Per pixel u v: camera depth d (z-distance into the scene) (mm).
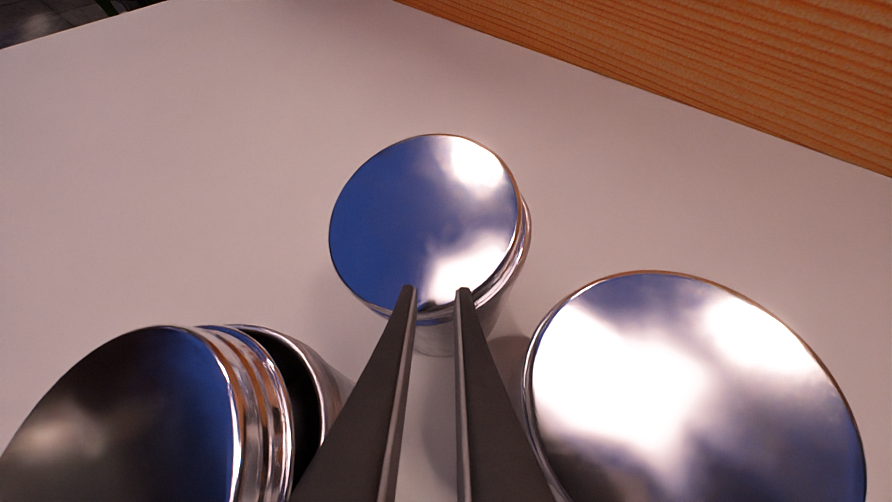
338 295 227
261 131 328
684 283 102
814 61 290
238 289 228
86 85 368
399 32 462
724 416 87
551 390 99
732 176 306
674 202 285
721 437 85
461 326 84
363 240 129
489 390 65
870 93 283
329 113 348
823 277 244
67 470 81
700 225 270
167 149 310
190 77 383
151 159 301
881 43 262
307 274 236
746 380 89
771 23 291
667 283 103
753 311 94
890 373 205
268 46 430
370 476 50
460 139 137
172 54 413
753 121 345
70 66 391
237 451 72
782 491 79
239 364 86
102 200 272
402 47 437
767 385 87
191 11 487
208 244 249
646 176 303
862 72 278
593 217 273
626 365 97
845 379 202
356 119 343
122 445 80
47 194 274
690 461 85
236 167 298
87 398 88
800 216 279
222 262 240
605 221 271
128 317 215
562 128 342
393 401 64
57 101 350
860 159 314
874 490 170
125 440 80
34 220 258
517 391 160
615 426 92
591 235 262
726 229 269
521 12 417
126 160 300
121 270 234
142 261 239
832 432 81
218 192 280
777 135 341
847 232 270
